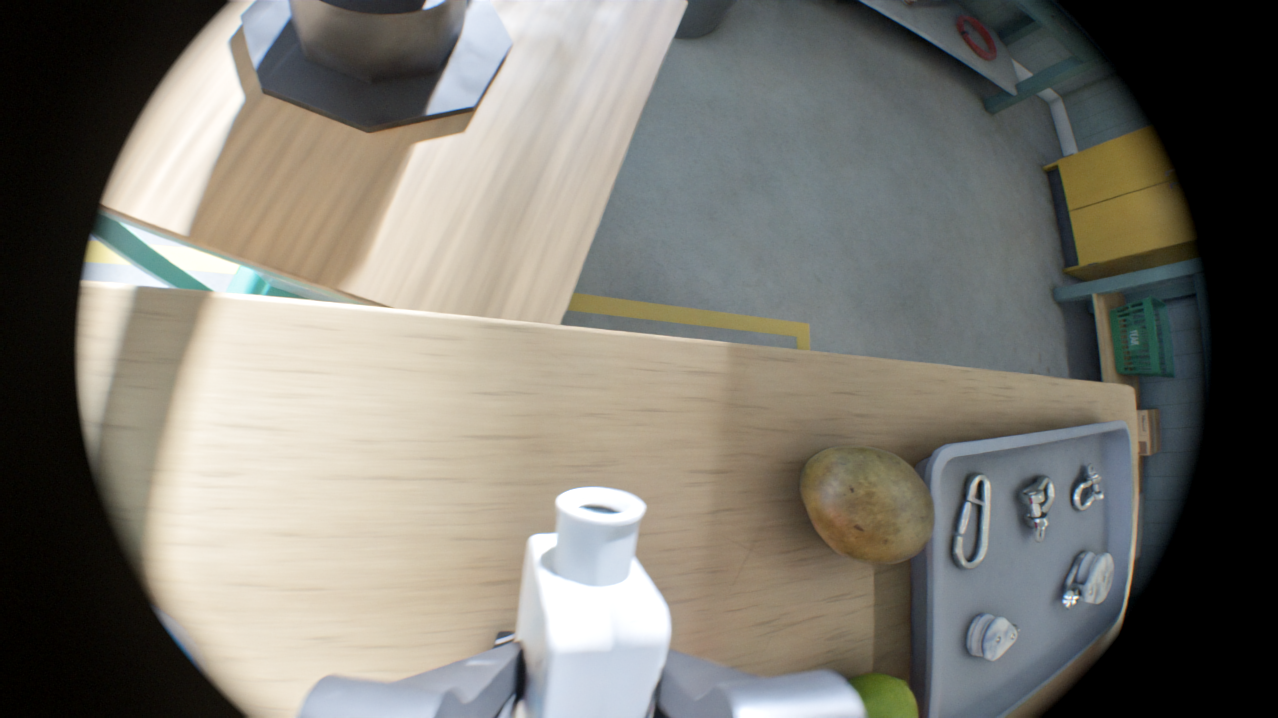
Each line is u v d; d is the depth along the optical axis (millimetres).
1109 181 2086
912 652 335
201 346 194
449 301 355
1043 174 2421
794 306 1476
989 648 351
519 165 393
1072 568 454
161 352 186
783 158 1553
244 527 191
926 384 387
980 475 385
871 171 1738
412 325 234
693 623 272
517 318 374
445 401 236
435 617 218
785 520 309
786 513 310
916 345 1694
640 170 1317
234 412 197
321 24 285
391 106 347
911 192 1825
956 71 2186
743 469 301
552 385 259
